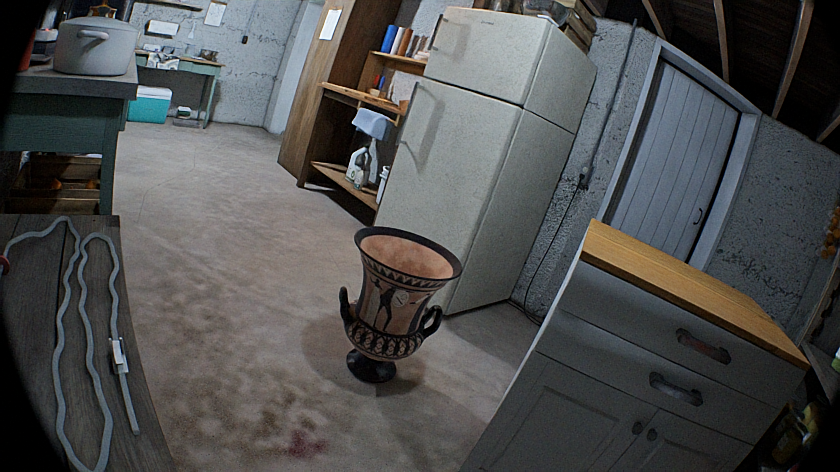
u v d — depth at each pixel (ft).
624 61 6.213
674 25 6.294
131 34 2.062
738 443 2.230
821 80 3.991
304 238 7.537
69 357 1.065
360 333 4.092
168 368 3.256
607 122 6.616
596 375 2.796
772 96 6.049
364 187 9.703
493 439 3.245
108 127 2.070
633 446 2.684
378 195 8.784
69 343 1.126
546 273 7.472
